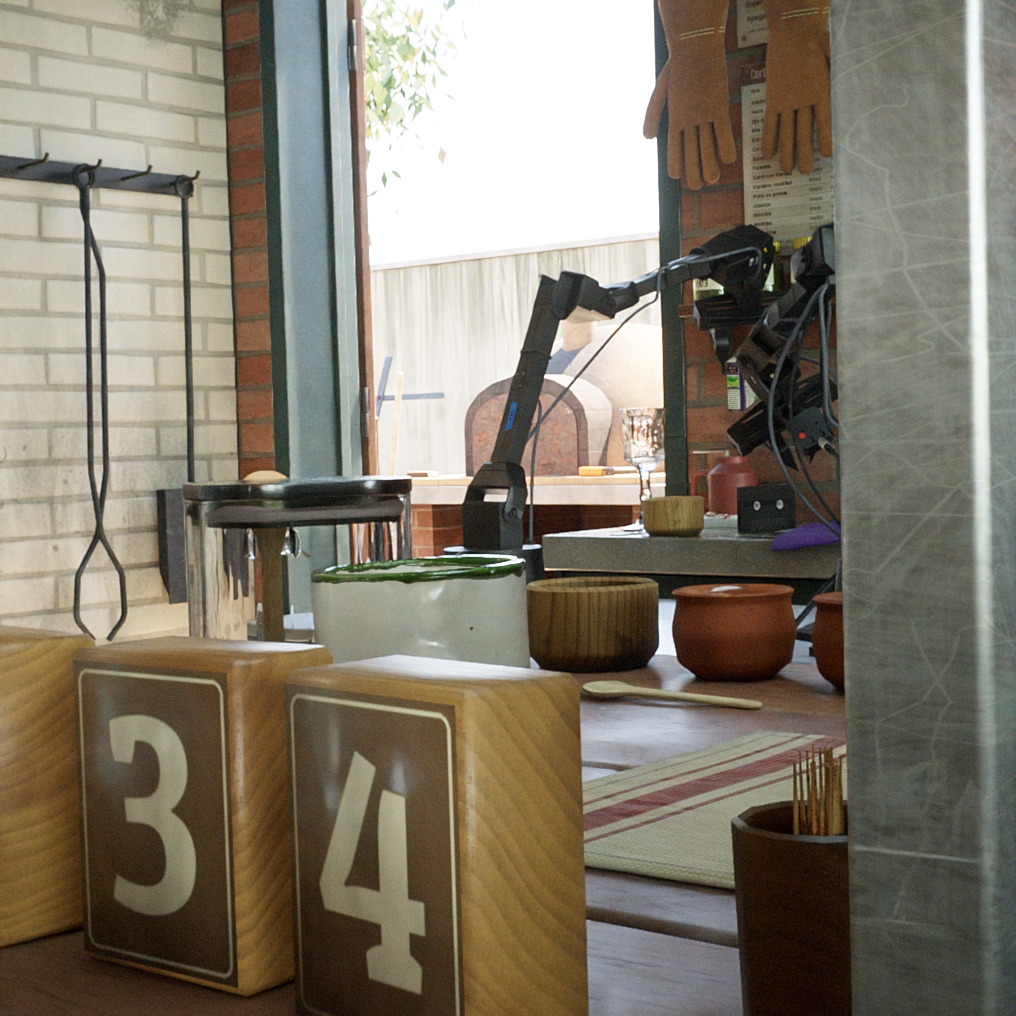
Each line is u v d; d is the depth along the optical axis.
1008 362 0.320
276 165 3.513
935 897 0.324
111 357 3.389
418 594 0.650
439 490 7.016
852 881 0.335
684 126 2.817
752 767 0.767
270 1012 0.465
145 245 3.453
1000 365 0.318
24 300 3.244
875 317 0.326
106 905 0.508
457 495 6.956
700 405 2.903
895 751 0.328
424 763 0.412
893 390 0.324
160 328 3.480
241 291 3.603
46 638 0.542
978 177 0.312
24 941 0.538
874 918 0.332
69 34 3.314
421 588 0.650
